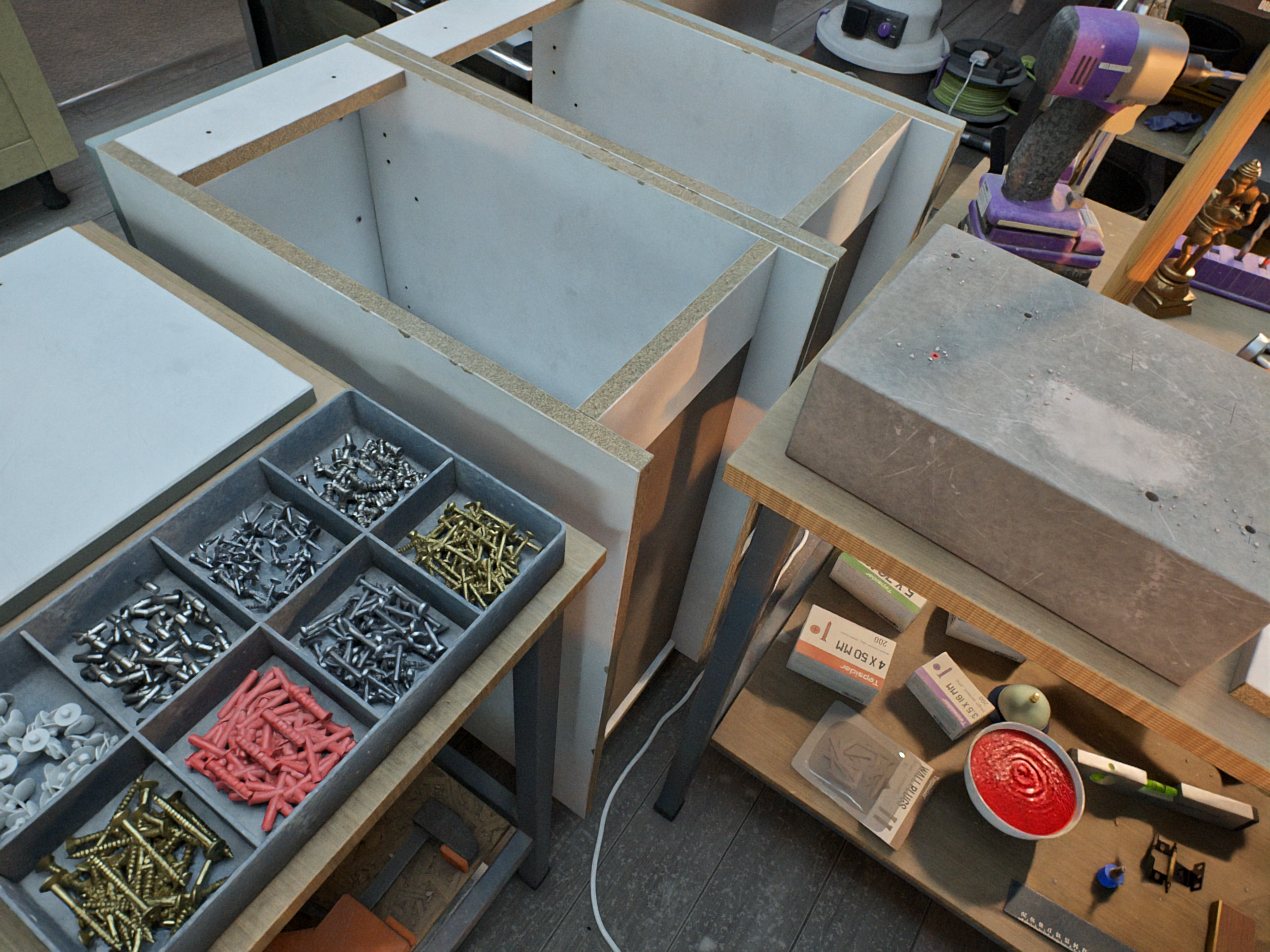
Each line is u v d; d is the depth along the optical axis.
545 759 0.829
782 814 1.283
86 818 0.443
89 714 0.481
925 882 0.991
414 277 1.063
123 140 0.721
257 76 0.815
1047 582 0.556
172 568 0.532
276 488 0.577
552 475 0.612
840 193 0.800
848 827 1.022
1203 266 0.813
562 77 1.117
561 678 0.845
